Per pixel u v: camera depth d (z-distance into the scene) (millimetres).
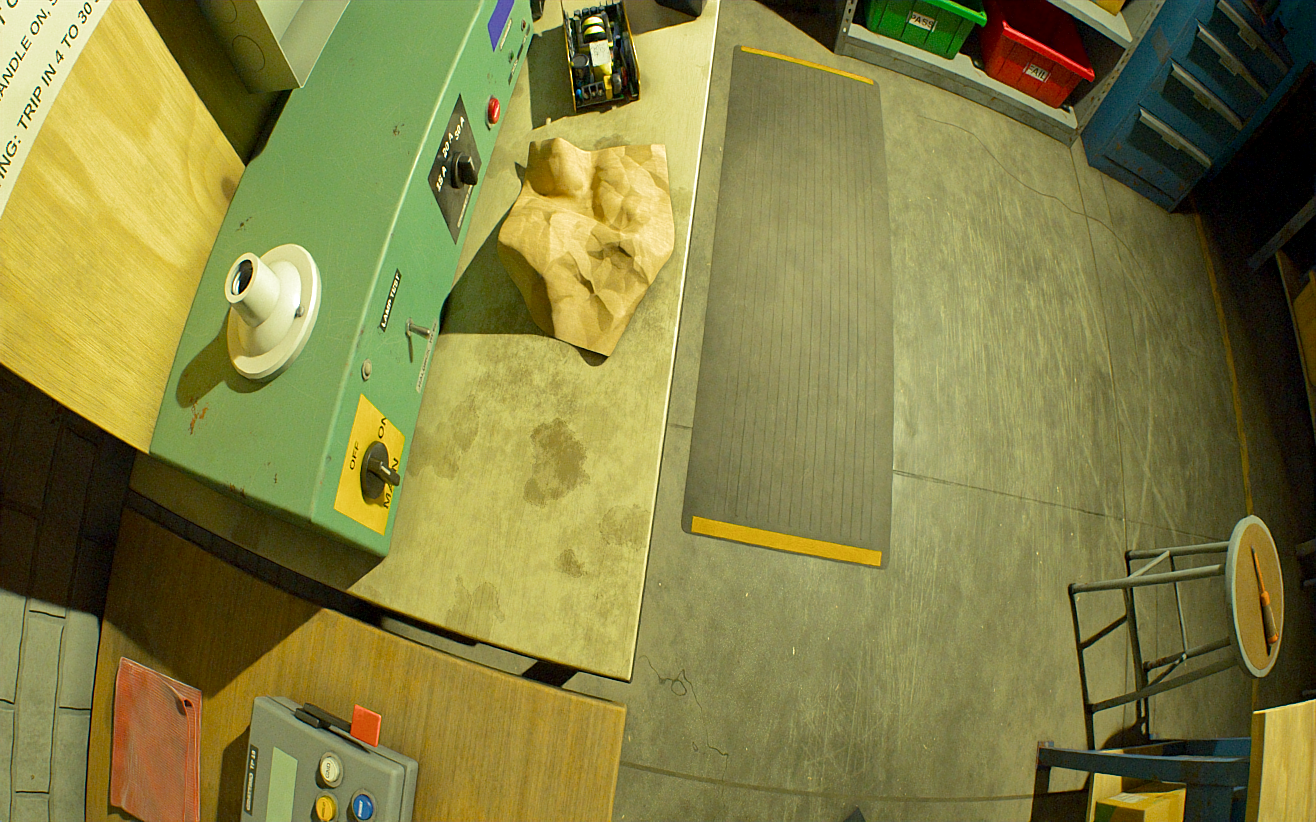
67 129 251
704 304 1612
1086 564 1379
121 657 475
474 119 588
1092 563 1379
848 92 1842
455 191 574
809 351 1557
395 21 541
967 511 1438
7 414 347
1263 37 915
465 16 535
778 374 1539
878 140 1785
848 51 1891
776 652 1352
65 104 243
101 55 266
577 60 650
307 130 499
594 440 560
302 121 503
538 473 552
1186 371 1560
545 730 485
